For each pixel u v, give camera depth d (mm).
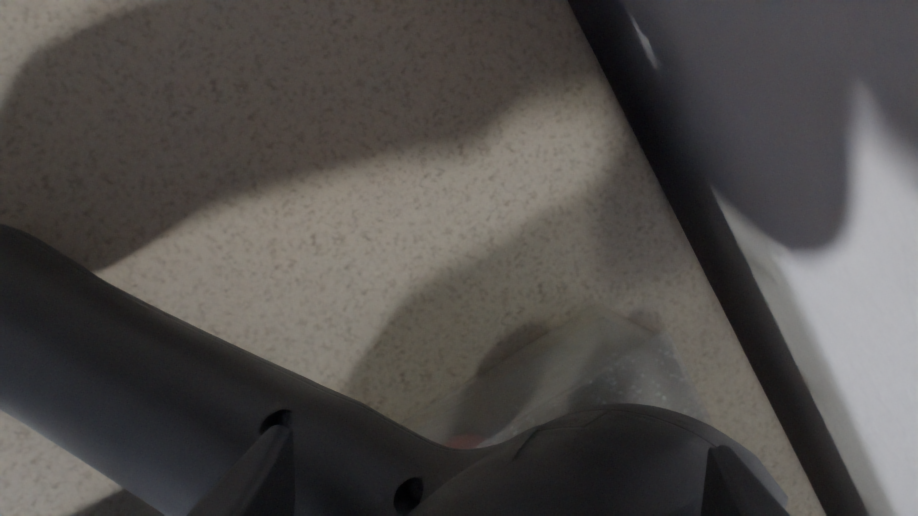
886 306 179
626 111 239
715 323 214
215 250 180
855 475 243
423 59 185
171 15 170
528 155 194
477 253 195
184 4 171
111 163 172
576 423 131
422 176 189
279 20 176
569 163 197
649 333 210
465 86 188
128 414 126
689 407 216
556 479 109
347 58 181
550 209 198
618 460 117
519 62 190
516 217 196
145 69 171
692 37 186
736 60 176
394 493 119
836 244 182
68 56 167
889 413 204
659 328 210
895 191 155
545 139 195
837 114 157
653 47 204
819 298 202
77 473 180
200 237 179
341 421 128
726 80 184
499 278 198
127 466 126
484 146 191
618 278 205
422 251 192
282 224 183
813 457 264
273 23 176
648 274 207
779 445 225
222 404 126
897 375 191
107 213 173
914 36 129
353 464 121
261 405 127
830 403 230
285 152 180
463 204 192
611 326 207
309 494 119
